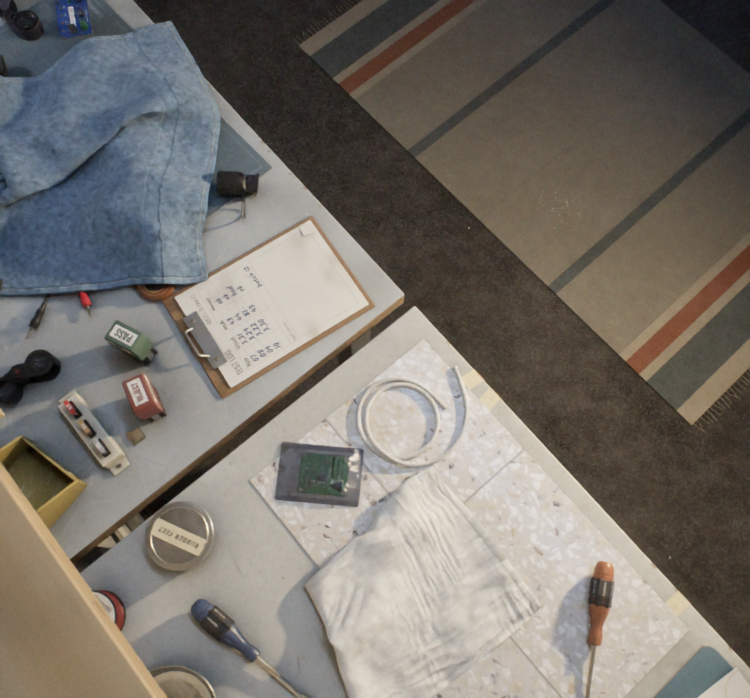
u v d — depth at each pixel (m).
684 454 1.789
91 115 0.985
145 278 0.923
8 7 1.041
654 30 2.164
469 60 2.118
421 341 0.931
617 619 0.835
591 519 0.870
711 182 2.014
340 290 0.946
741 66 2.137
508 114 2.066
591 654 0.815
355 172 2.004
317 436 0.891
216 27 2.139
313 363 0.920
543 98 2.084
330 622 0.810
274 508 0.864
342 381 0.914
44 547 0.444
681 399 1.826
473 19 2.162
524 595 0.839
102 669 0.424
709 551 1.721
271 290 0.944
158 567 0.843
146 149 0.962
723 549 1.723
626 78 2.111
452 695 0.808
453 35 2.143
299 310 0.936
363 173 2.004
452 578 0.841
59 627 0.430
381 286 0.953
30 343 0.920
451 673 0.813
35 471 0.869
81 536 0.851
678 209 1.987
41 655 0.426
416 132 2.042
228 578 0.841
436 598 0.835
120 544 0.850
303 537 0.855
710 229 1.971
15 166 0.952
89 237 0.938
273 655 0.817
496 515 0.867
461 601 0.835
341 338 0.931
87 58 1.012
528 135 2.046
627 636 0.830
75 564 0.964
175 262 0.931
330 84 2.088
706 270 1.934
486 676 0.814
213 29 2.136
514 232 1.955
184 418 0.896
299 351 0.922
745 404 1.830
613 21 2.171
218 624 0.803
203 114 1.000
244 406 0.902
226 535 0.855
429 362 0.922
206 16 2.150
